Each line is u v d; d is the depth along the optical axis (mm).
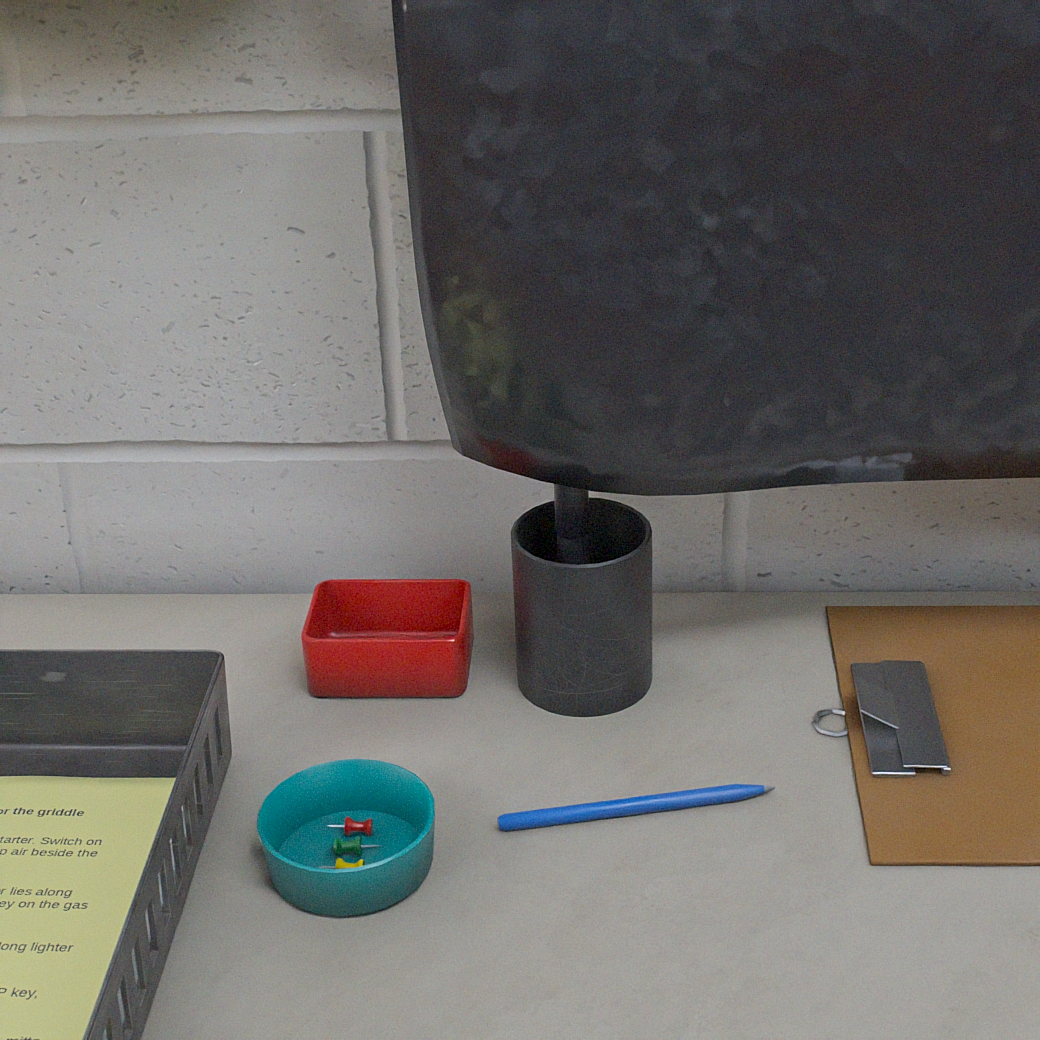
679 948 798
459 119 822
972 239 844
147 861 765
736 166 826
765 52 801
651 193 827
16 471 1064
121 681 919
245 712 971
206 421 1039
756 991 772
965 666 977
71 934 807
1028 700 947
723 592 1062
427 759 928
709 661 997
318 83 935
